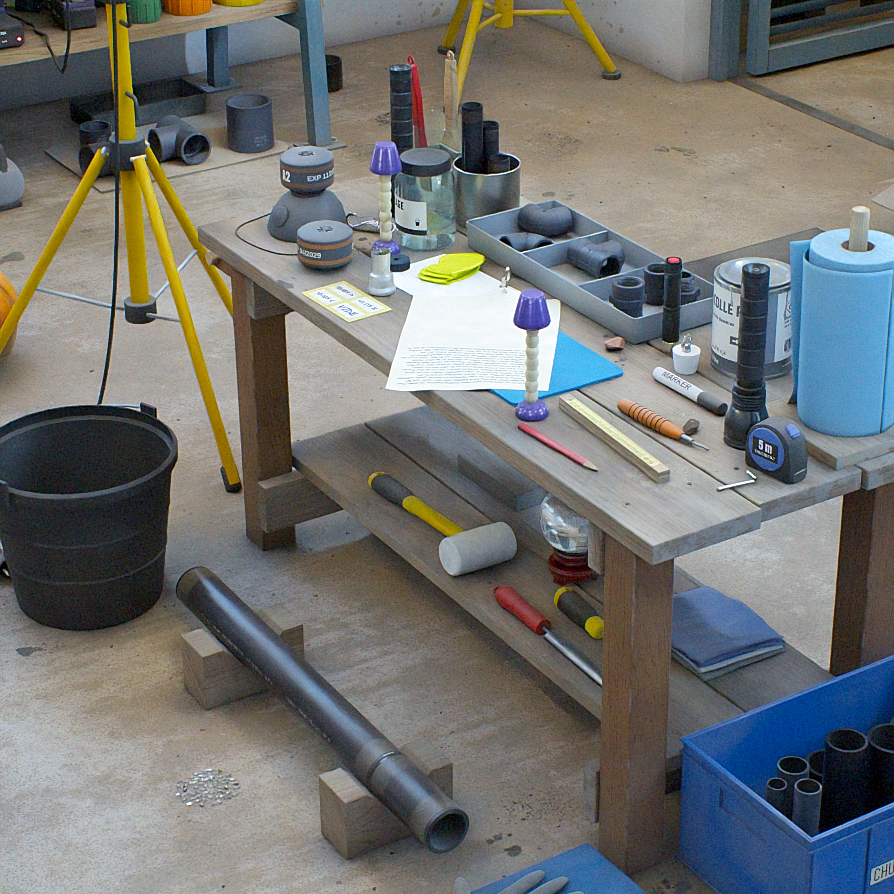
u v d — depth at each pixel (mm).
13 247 4694
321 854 2879
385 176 3236
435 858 2869
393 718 3147
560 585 3170
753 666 2981
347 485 3440
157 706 3181
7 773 3043
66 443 3481
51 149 5207
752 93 5516
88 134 5162
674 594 3110
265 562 3533
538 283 3166
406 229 3291
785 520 3633
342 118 5389
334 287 3182
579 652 2993
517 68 5712
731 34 5571
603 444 2749
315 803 2975
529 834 2910
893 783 2712
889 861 2684
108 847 2897
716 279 2881
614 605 2680
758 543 3568
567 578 3157
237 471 3741
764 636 3008
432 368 2940
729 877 2758
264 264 3263
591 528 2670
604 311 3037
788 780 2763
